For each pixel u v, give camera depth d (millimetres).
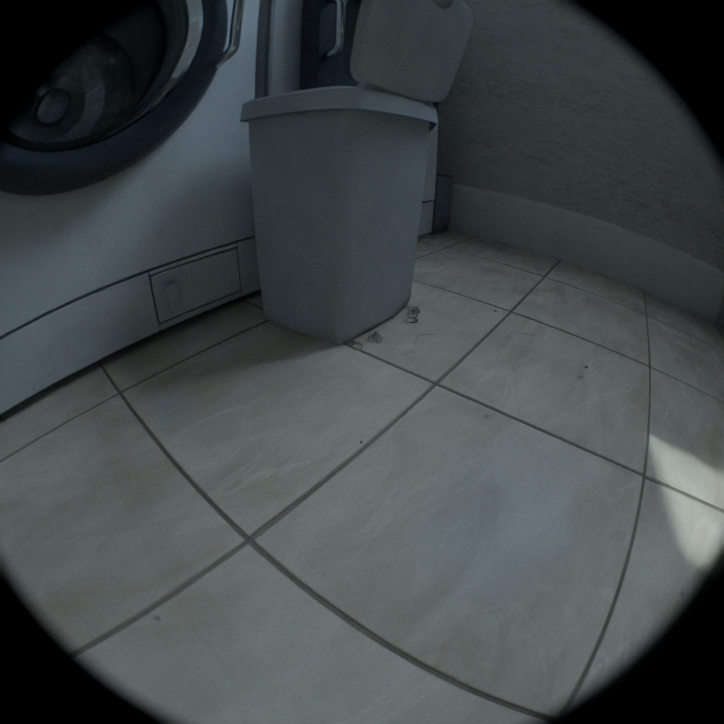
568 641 205
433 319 713
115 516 312
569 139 958
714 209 683
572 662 185
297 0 500
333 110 422
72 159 343
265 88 590
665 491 329
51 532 270
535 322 722
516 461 404
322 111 429
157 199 522
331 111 424
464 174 1281
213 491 362
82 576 239
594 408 481
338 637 236
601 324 731
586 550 287
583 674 171
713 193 662
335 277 558
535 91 943
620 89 731
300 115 447
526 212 1180
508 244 1274
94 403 468
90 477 351
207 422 455
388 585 280
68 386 498
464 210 1337
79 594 220
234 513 341
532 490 365
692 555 236
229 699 173
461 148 1237
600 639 197
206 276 662
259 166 533
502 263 1059
